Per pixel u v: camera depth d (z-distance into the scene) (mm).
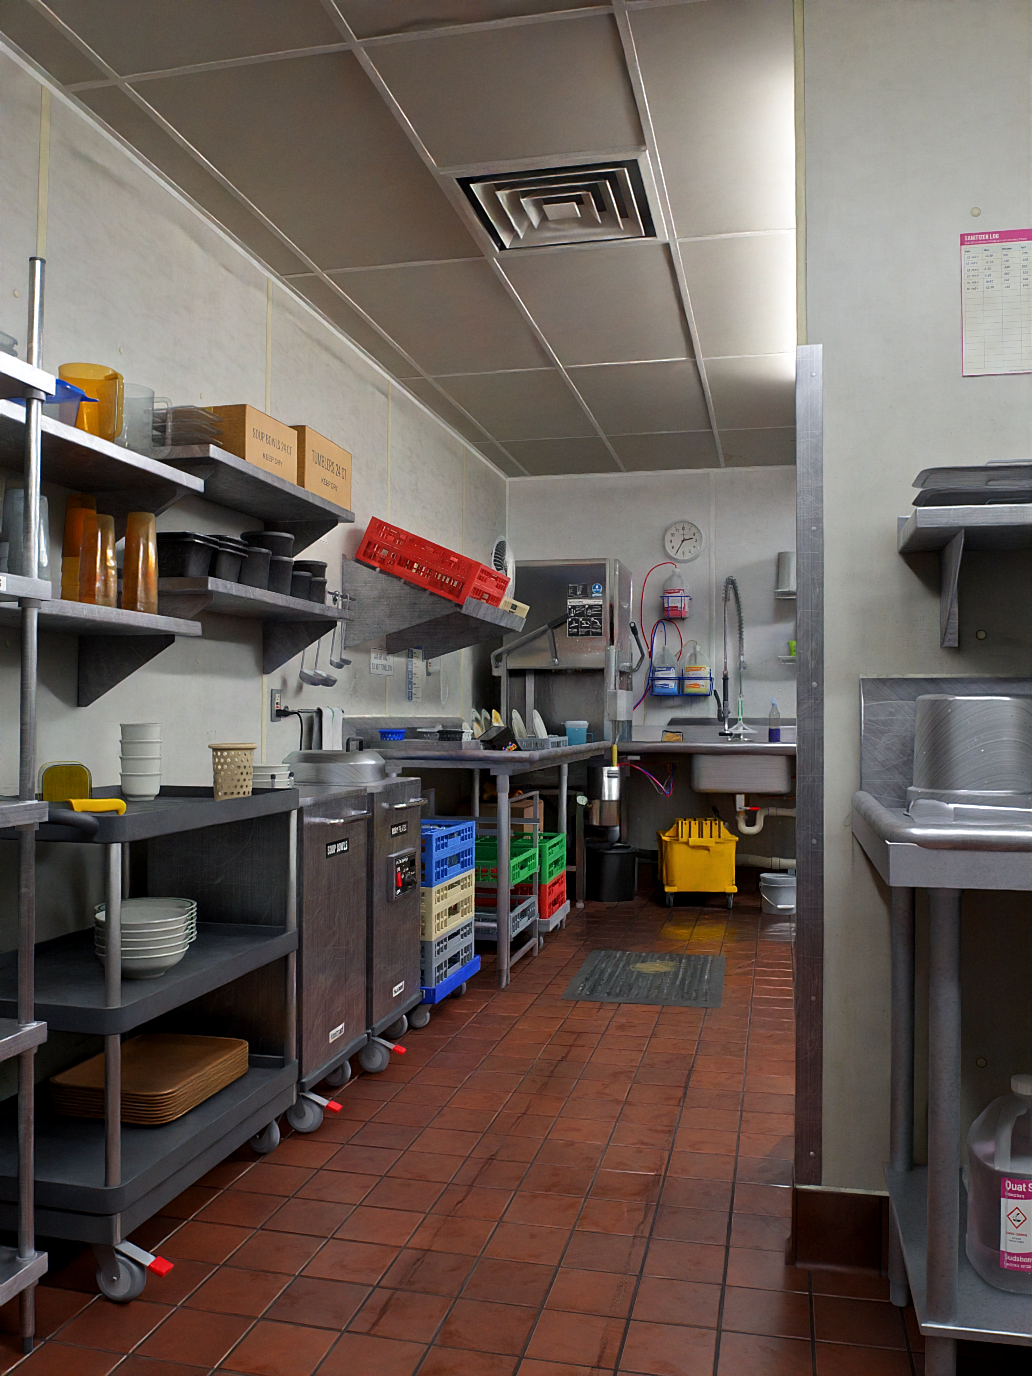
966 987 2079
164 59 2553
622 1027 3796
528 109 2775
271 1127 2649
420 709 5451
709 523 6860
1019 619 2071
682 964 4710
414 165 3067
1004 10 2095
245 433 3062
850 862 2132
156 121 2822
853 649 2138
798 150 2178
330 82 2654
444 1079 3241
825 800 2144
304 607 3387
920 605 2112
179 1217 2326
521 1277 2089
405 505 5228
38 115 2601
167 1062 2544
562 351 4659
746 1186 2502
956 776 1816
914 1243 1702
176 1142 2227
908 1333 1891
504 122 2838
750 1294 2026
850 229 2154
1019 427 2077
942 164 2117
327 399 4318
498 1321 1933
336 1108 2780
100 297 2857
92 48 2505
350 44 2494
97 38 2467
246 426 3066
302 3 2350
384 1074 3283
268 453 3186
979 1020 2072
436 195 3248
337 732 4224
